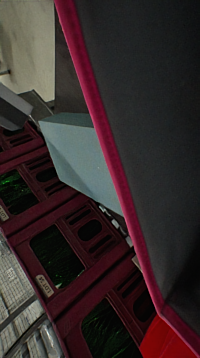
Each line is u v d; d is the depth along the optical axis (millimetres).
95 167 518
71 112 688
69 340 598
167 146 156
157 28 140
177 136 162
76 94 618
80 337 605
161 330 414
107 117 124
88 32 111
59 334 592
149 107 143
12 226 735
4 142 949
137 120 138
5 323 2211
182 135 165
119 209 519
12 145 947
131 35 128
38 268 683
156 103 146
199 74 171
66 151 614
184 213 177
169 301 176
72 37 106
